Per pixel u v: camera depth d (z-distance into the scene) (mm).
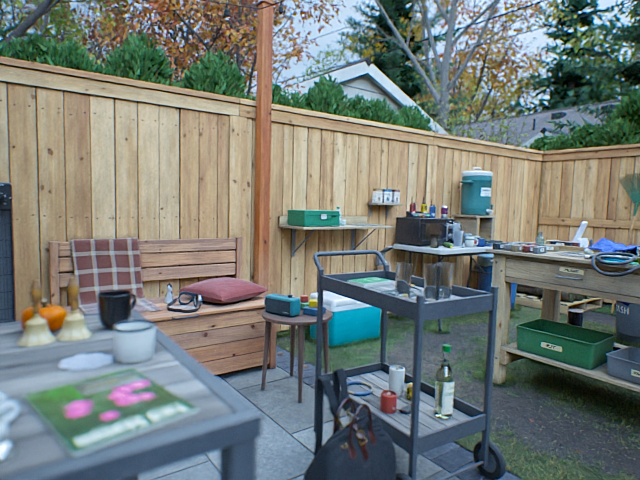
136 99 2884
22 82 2525
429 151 4556
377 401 1971
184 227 3154
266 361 2611
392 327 4045
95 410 758
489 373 1773
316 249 3847
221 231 3320
